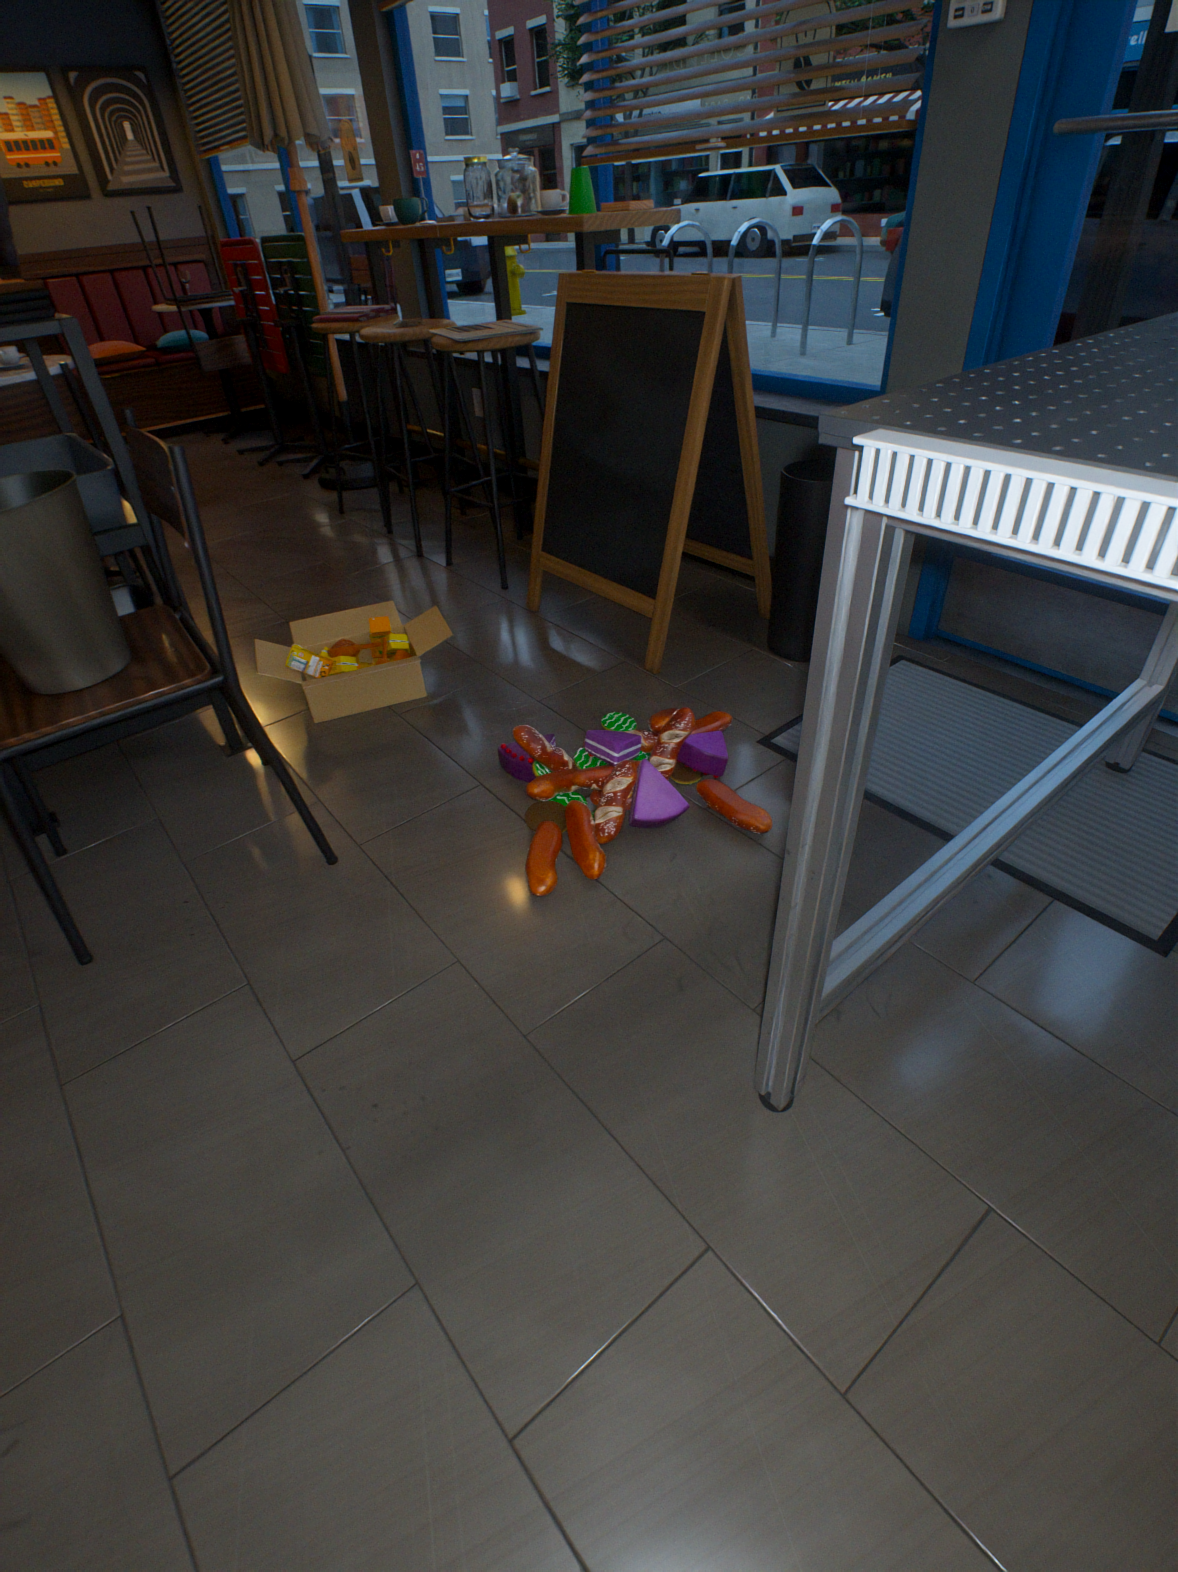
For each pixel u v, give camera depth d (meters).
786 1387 0.820
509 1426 0.807
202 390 4.845
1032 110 1.435
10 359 2.383
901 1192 0.975
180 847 1.608
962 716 1.817
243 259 3.760
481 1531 0.740
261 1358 0.868
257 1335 0.887
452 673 2.140
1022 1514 0.724
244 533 3.230
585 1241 0.952
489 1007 1.243
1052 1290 0.876
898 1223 0.946
